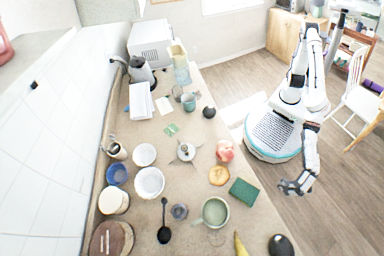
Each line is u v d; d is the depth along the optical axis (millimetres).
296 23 1807
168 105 711
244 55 2476
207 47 2194
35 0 287
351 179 397
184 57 850
